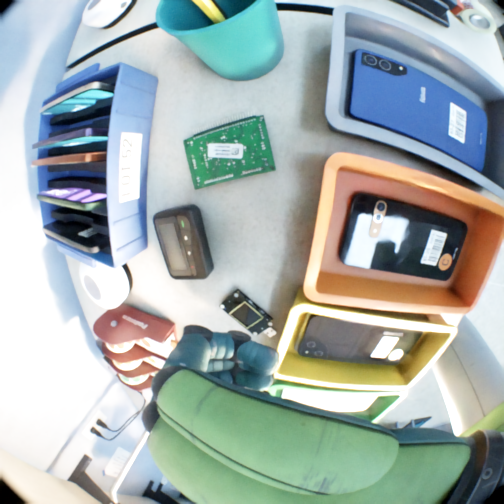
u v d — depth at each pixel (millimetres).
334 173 137
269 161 177
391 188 166
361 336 209
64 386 293
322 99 154
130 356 256
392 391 209
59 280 318
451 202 152
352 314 175
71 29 127
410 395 1463
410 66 108
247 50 106
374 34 99
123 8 112
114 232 184
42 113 136
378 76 122
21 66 86
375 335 205
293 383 242
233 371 109
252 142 174
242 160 182
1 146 129
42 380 232
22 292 221
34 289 251
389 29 83
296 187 189
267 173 190
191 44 92
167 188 217
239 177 188
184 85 170
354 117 146
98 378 424
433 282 185
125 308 293
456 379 225
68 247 210
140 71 139
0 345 147
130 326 261
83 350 382
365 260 188
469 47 66
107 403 443
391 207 165
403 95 123
